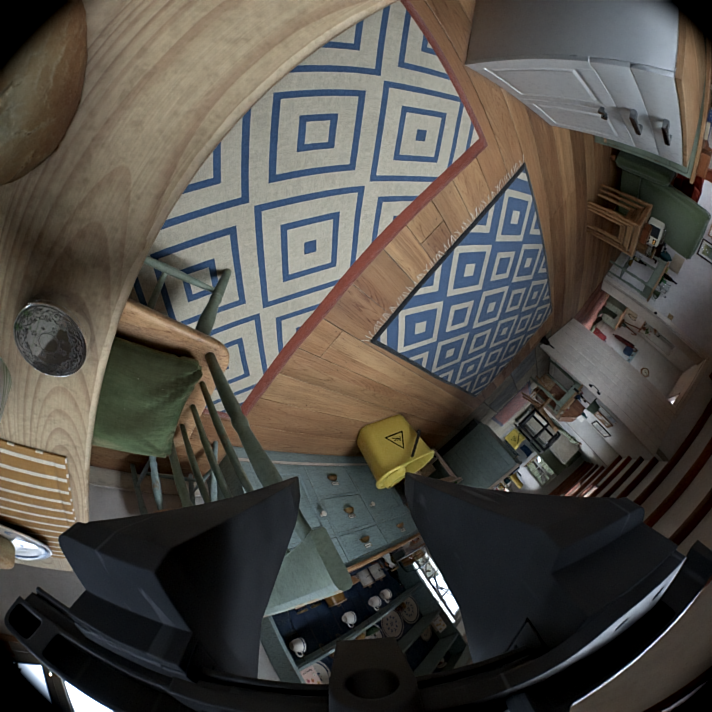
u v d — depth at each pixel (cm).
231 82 7.0
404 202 94.3
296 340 114.1
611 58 22.2
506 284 168.7
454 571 5.9
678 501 120.7
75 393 11.4
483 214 116.9
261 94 8.2
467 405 291.3
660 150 48.0
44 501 12.7
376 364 154.7
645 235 125.9
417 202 96.7
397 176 85.3
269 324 101.9
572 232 172.8
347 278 106.3
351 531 148.4
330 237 90.6
